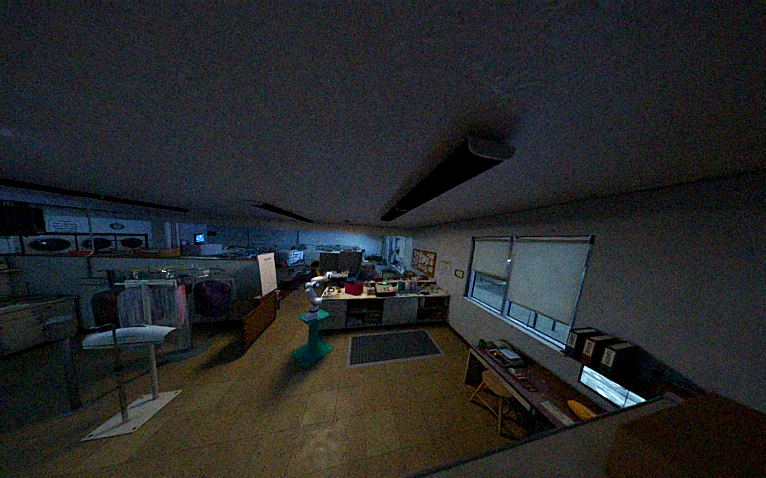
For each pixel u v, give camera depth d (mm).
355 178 1131
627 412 424
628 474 280
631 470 278
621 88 410
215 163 1005
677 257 923
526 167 843
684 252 904
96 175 1388
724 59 338
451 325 2981
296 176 1154
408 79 416
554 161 770
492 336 2097
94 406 1419
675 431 288
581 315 1294
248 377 1783
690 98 426
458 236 2967
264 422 1368
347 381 1800
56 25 342
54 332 1239
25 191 2356
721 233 816
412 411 1520
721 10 271
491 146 603
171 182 1478
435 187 988
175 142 784
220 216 4297
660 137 574
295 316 3165
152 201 2648
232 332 2559
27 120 673
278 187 1453
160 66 417
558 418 1060
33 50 395
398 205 1651
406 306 2918
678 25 292
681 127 524
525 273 1790
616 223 1151
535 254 1703
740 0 260
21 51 399
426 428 1388
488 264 2302
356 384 1769
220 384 1684
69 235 5045
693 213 888
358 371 1942
